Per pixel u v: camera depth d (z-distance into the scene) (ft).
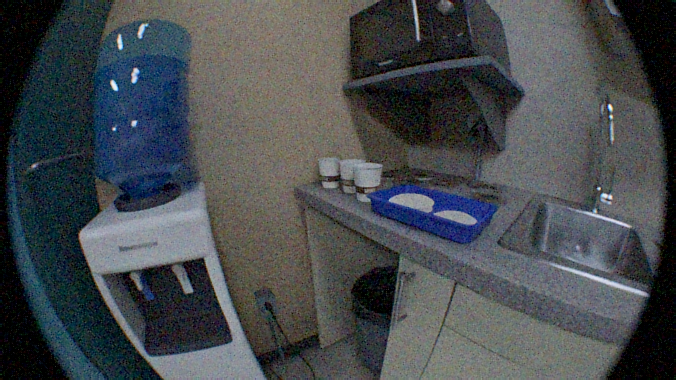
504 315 0.863
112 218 0.942
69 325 0.332
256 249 2.594
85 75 0.889
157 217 1.035
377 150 3.356
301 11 2.281
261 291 2.672
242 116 2.234
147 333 1.090
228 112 2.140
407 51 1.867
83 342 0.397
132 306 1.099
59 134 0.633
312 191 2.391
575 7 0.726
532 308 0.636
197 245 1.167
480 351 0.968
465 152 2.855
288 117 2.526
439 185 2.367
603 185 1.175
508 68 1.877
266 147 2.455
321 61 2.594
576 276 0.590
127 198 1.346
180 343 1.124
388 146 3.468
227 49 1.958
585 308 0.385
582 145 1.396
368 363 2.903
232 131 2.208
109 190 1.504
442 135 3.132
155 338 1.136
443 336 1.234
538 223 1.650
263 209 2.566
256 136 2.367
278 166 2.577
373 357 2.774
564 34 1.136
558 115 1.610
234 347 1.385
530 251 0.918
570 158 1.570
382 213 1.644
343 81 2.823
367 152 3.257
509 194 1.984
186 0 1.496
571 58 1.200
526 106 1.956
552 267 0.736
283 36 2.257
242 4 1.878
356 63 2.506
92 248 0.738
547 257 0.814
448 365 1.180
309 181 2.835
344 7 2.576
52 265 0.401
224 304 1.321
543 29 1.374
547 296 0.579
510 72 1.930
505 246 1.021
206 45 1.818
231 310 1.357
